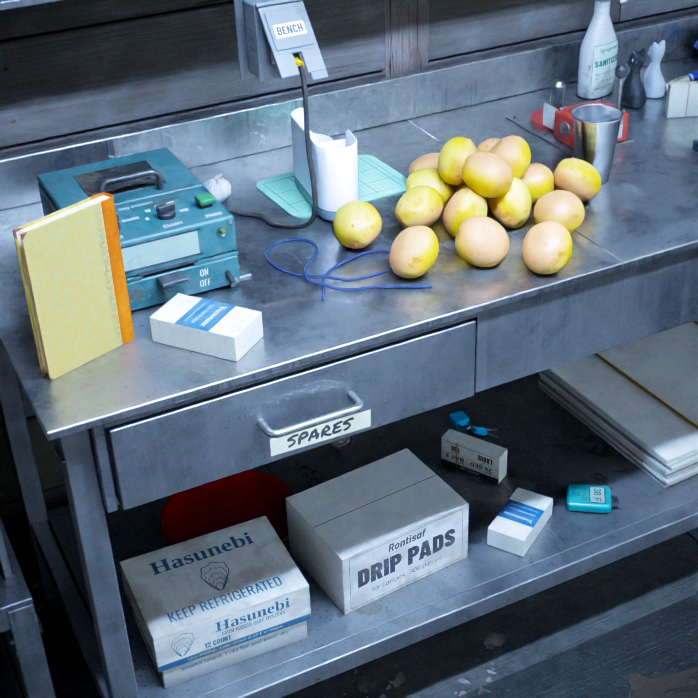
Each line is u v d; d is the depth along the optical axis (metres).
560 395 2.604
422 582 2.159
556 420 2.566
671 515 2.293
